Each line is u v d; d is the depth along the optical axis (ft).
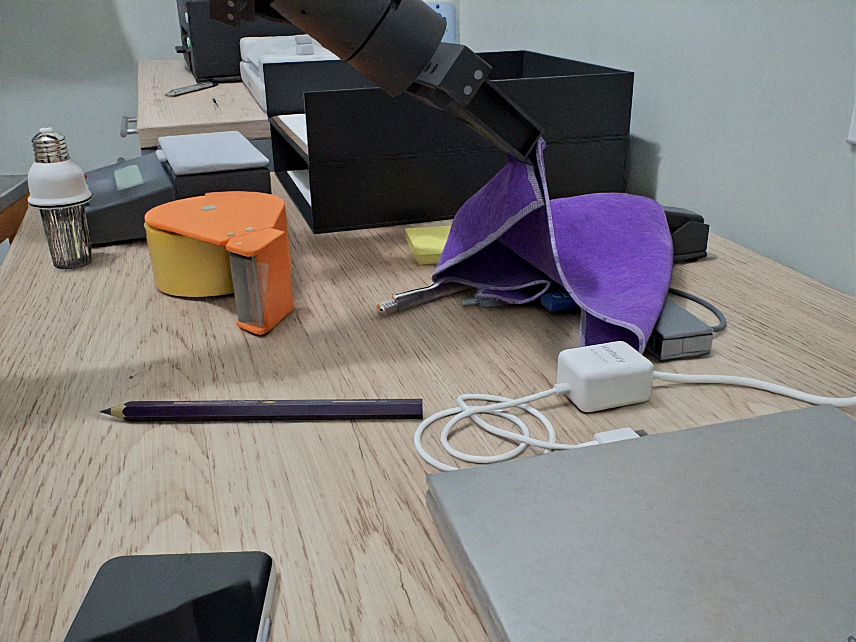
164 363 1.702
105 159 5.676
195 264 1.981
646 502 1.131
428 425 1.456
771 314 1.887
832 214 2.095
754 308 1.920
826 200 2.108
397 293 2.044
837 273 2.106
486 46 4.101
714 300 1.969
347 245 2.401
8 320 1.924
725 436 1.285
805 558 1.021
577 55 3.237
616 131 2.695
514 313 1.916
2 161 5.481
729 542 1.051
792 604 0.948
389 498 1.259
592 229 2.009
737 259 2.236
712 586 0.978
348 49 1.577
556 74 3.112
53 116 5.473
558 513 1.112
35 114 5.435
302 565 1.121
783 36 2.172
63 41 5.323
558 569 1.009
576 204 2.050
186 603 1.017
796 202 2.210
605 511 1.114
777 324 1.834
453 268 2.071
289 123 2.925
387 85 1.637
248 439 1.422
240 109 3.503
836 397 1.526
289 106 3.132
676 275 2.130
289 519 1.215
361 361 1.696
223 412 1.467
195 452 1.387
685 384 1.582
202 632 0.972
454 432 1.433
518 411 1.497
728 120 2.429
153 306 1.990
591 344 1.721
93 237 2.401
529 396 1.487
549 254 1.834
